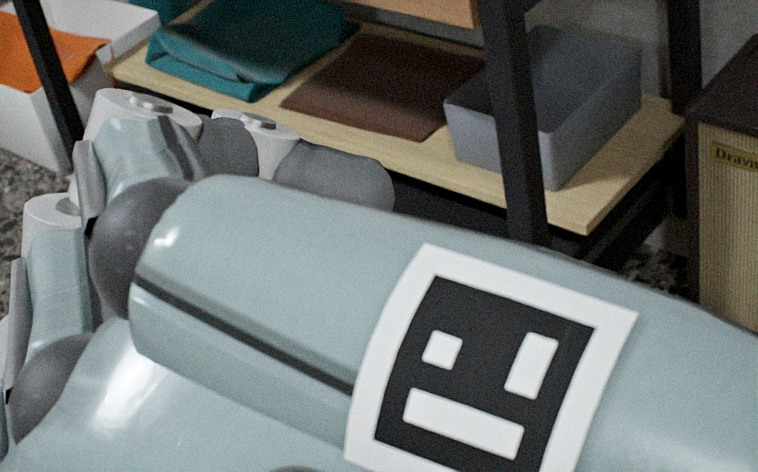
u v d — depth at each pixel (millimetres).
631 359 60
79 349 79
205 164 86
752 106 1555
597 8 1994
